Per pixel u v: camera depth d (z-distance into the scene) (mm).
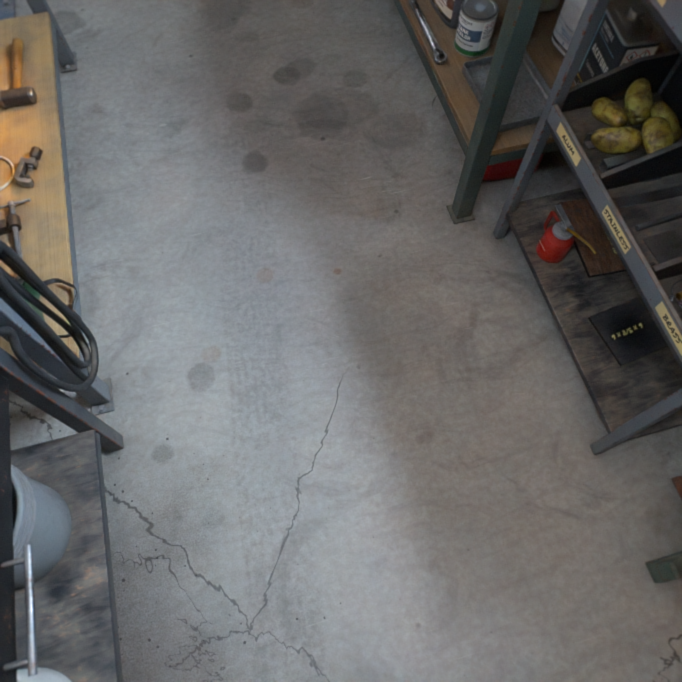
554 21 1784
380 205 1864
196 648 1341
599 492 1484
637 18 1423
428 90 2075
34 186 1628
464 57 1720
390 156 1949
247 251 1794
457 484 1494
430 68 1735
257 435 1550
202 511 1469
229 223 1838
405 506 1472
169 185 1902
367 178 1910
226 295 1729
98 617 1189
